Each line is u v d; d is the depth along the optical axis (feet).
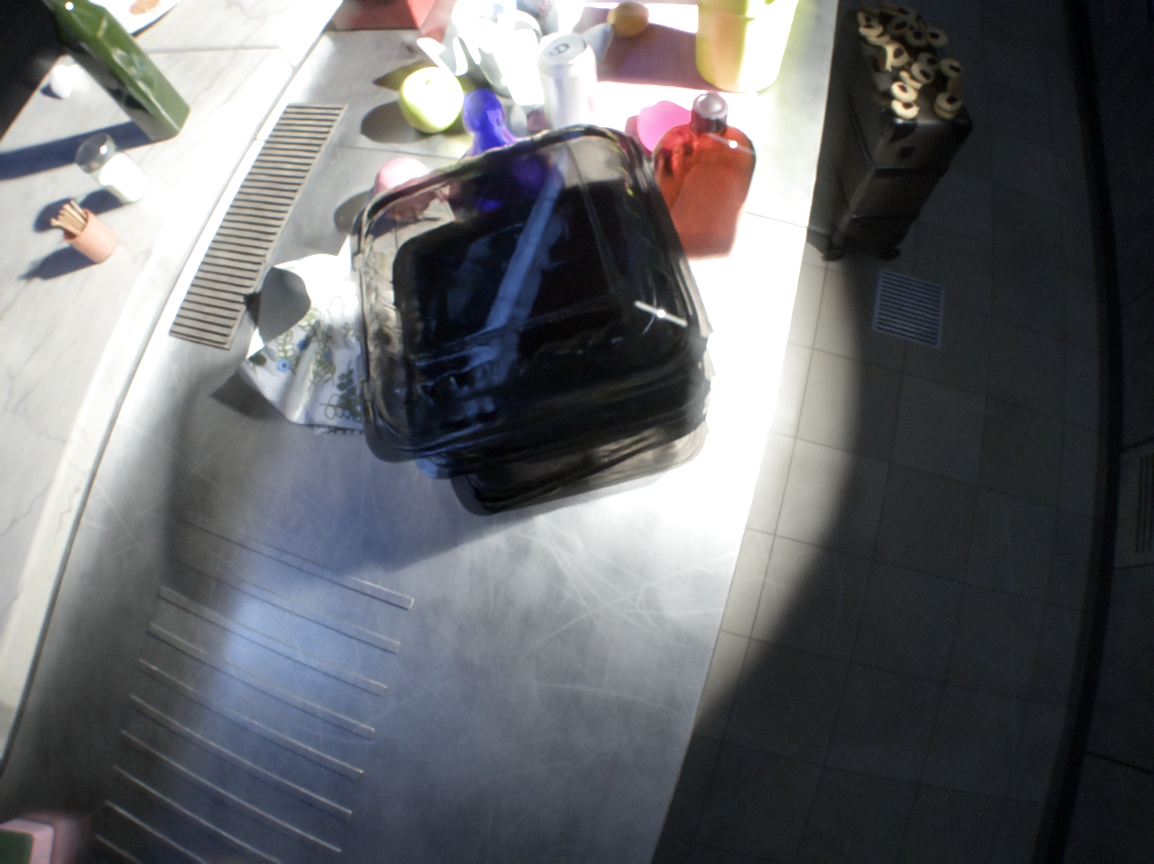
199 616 1.972
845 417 4.974
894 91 3.598
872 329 5.161
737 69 2.227
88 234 1.597
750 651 4.550
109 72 1.502
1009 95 5.796
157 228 1.725
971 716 4.235
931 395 4.960
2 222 1.850
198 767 1.825
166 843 1.744
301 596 1.966
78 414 1.570
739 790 4.272
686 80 2.410
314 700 1.869
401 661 1.885
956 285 5.212
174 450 2.154
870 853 4.029
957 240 5.335
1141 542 3.779
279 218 2.368
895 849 4.014
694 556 1.903
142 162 1.825
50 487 1.514
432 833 1.730
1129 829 3.072
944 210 5.433
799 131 2.305
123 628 1.980
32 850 1.697
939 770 4.149
